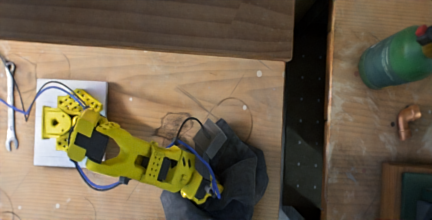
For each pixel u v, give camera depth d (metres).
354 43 0.952
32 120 0.927
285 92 1.831
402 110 0.932
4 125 0.926
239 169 0.886
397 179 0.869
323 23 1.637
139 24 0.429
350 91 0.949
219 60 0.930
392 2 0.954
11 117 0.923
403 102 0.949
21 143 0.925
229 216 0.881
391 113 0.948
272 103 0.928
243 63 0.930
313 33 1.636
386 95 0.949
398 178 0.869
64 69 0.929
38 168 0.924
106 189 0.734
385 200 0.915
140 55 0.930
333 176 0.945
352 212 0.943
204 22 0.430
